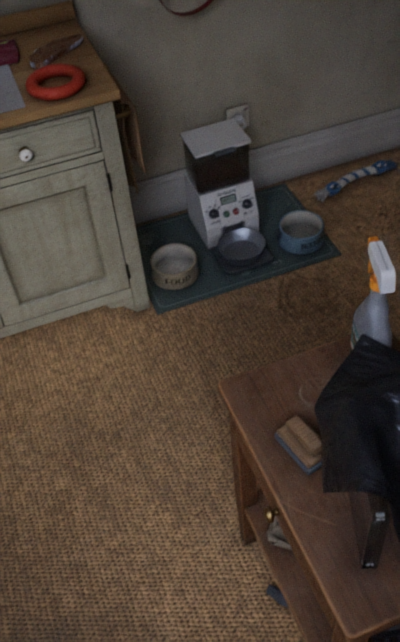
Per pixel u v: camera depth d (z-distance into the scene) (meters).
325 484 1.093
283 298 2.315
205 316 2.283
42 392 2.116
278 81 2.457
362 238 2.489
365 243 2.470
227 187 2.401
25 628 1.645
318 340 2.182
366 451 1.008
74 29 1.978
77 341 2.247
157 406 2.052
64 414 2.055
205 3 2.115
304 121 2.616
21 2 1.972
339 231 2.522
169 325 2.267
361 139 2.752
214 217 2.411
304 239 2.400
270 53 2.371
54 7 1.978
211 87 2.376
